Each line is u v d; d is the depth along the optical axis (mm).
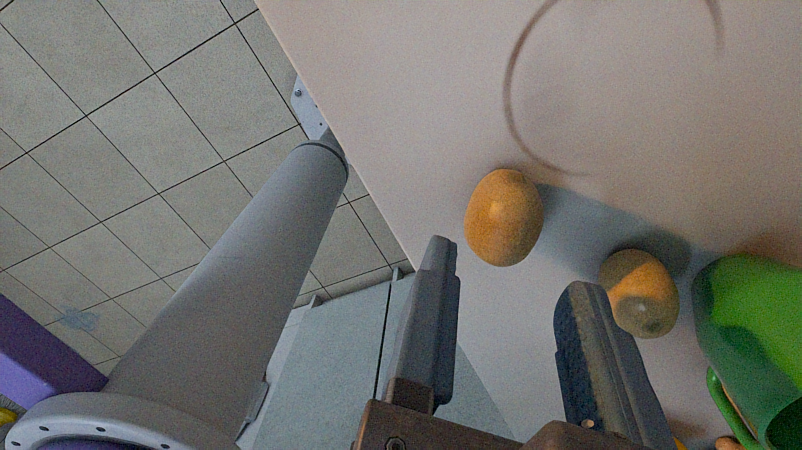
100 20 1013
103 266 1515
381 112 198
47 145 1229
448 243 150
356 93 194
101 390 276
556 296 263
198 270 388
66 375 259
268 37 1013
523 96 190
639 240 234
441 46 179
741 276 210
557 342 159
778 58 174
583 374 134
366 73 188
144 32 1023
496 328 284
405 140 206
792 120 189
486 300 269
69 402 237
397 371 101
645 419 109
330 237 1372
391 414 82
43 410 236
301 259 463
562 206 223
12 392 254
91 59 1070
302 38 181
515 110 194
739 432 225
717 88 183
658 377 306
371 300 1303
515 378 317
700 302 226
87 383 269
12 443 246
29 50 1066
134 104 1136
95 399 237
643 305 201
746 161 202
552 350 295
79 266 1522
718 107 188
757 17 166
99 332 1750
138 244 1441
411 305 122
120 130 1185
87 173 1279
